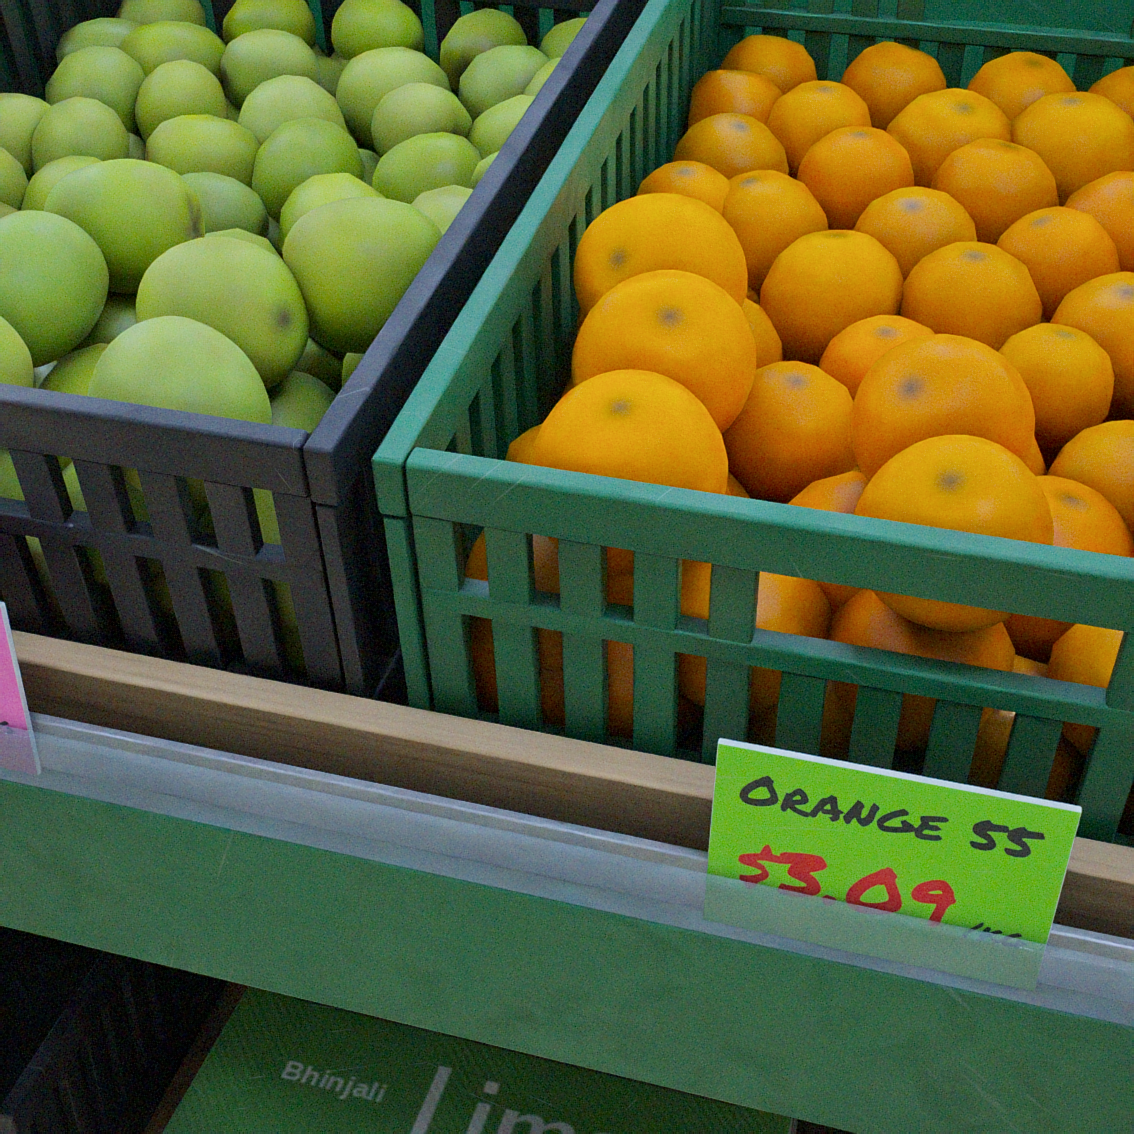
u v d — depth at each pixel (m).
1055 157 0.841
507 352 0.643
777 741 0.574
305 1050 0.964
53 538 0.612
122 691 0.632
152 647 0.642
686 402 0.547
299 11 1.010
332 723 0.608
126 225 0.698
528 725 0.608
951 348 0.566
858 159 0.817
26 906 0.677
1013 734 0.539
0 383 0.575
